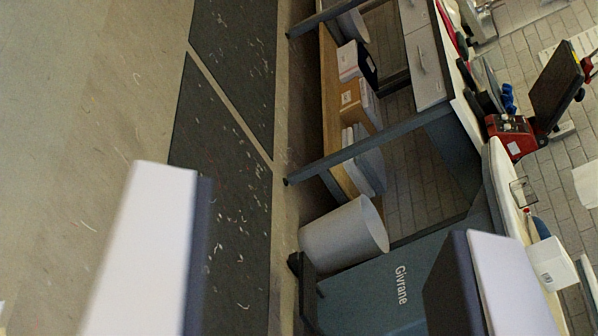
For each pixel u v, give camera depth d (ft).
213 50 14.714
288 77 17.700
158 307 0.303
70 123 10.070
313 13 21.433
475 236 0.377
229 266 12.017
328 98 16.579
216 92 14.093
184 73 13.313
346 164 15.630
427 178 17.081
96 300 0.299
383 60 20.679
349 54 18.249
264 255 13.158
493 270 0.363
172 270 0.318
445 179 16.820
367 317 12.447
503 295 0.353
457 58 15.817
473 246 0.372
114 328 0.292
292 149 16.178
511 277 0.363
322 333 12.483
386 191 17.384
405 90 19.434
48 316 8.402
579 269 13.055
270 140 15.324
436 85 14.795
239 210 13.032
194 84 13.469
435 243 12.819
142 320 0.298
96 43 11.364
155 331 0.295
